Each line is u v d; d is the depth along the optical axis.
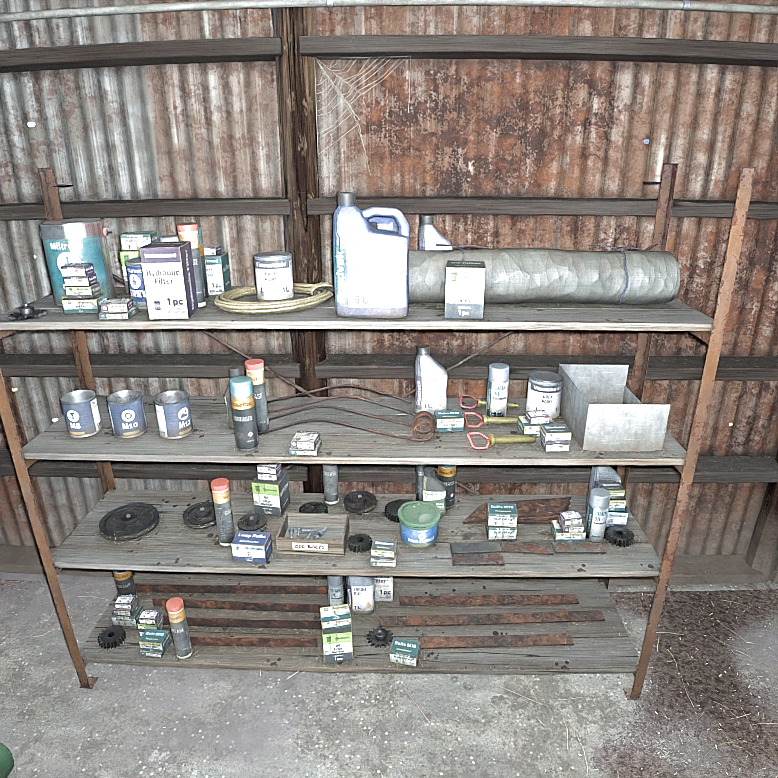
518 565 1.816
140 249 1.460
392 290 1.492
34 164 2.070
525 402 2.015
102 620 2.146
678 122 1.984
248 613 2.193
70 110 2.001
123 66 1.942
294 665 1.964
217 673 2.094
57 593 1.860
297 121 1.889
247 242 2.164
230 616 2.178
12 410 2.459
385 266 1.470
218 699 1.989
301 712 1.945
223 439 1.759
